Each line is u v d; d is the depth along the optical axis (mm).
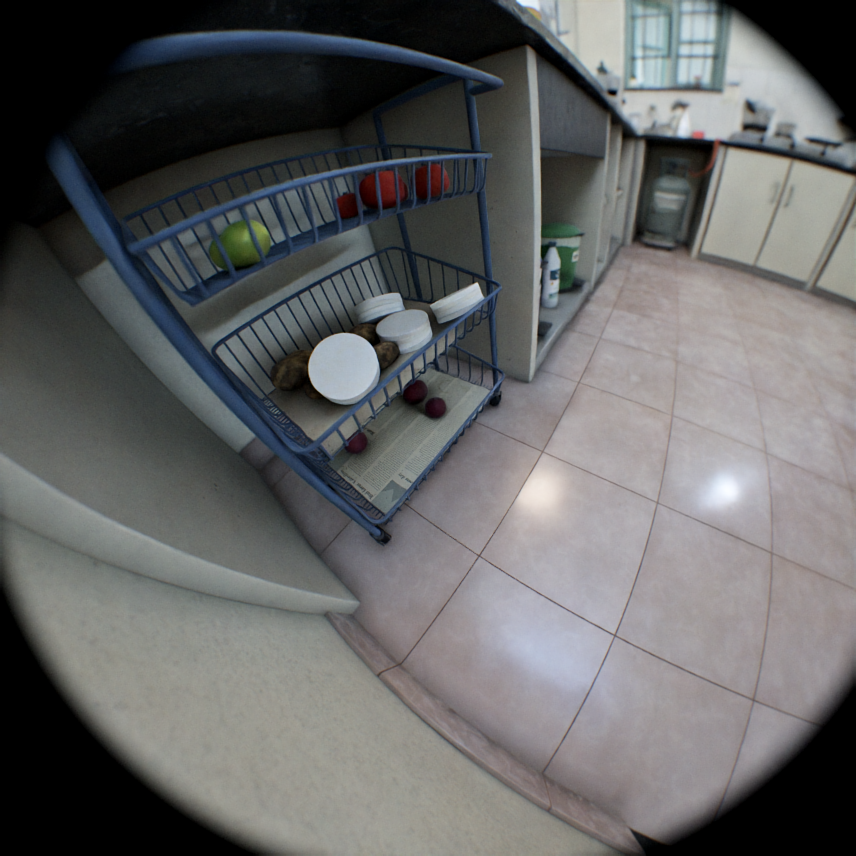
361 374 358
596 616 385
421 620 431
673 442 594
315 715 160
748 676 233
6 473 57
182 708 82
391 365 440
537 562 476
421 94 299
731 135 936
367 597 471
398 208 255
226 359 582
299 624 292
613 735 245
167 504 201
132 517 141
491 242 579
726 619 310
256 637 203
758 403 608
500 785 182
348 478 566
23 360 95
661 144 1322
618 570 431
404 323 461
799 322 851
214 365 336
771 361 713
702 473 518
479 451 686
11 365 81
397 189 237
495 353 638
